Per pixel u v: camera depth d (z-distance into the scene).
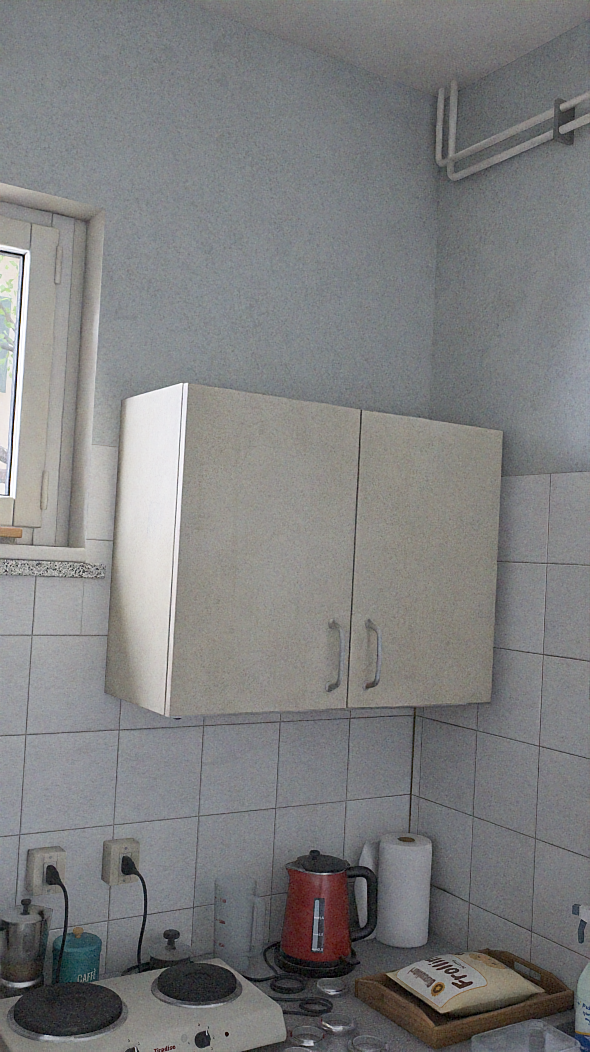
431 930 2.448
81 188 2.088
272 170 2.336
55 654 2.053
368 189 2.485
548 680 2.180
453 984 1.953
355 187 2.464
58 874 1.968
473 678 2.237
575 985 2.064
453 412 2.502
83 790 2.083
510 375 2.340
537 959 2.155
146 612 1.950
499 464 2.282
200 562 1.875
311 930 2.132
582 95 2.140
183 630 1.855
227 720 2.266
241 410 1.924
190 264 2.221
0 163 1.998
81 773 2.081
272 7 2.223
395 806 2.520
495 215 2.419
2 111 2.000
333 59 2.430
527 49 2.346
